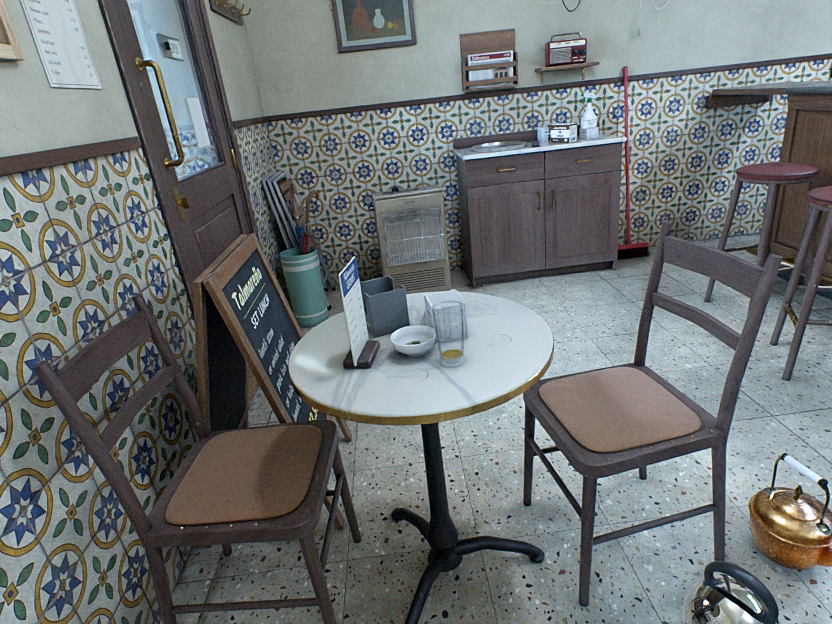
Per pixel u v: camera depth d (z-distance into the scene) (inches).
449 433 81.22
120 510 51.10
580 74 136.15
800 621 48.85
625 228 153.52
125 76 61.72
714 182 150.14
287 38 127.89
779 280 122.93
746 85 140.37
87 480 46.71
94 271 51.69
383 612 54.11
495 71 132.23
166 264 67.71
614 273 138.44
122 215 58.30
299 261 118.88
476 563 58.51
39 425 41.67
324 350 46.49
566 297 126.68
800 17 134.81
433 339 42.89
